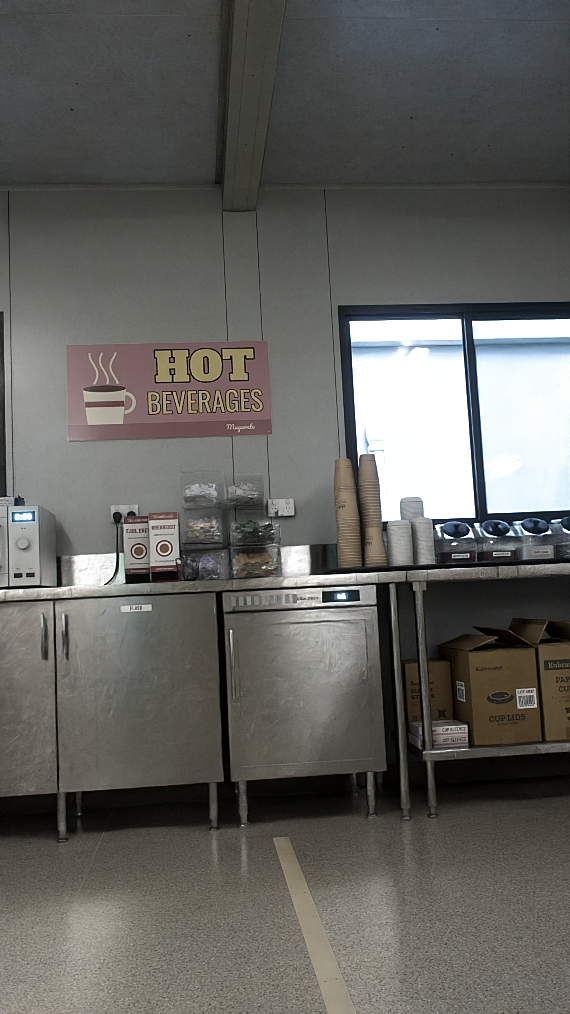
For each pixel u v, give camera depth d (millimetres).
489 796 3520
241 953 2063
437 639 3866
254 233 3994
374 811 3270
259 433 3889
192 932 2212
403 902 2352
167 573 3528
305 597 3241
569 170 4051
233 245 3978
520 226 4118
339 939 2119
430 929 2153
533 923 2158
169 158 3762
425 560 3413
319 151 3766
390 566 3313
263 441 3891
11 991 1917
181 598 3220
